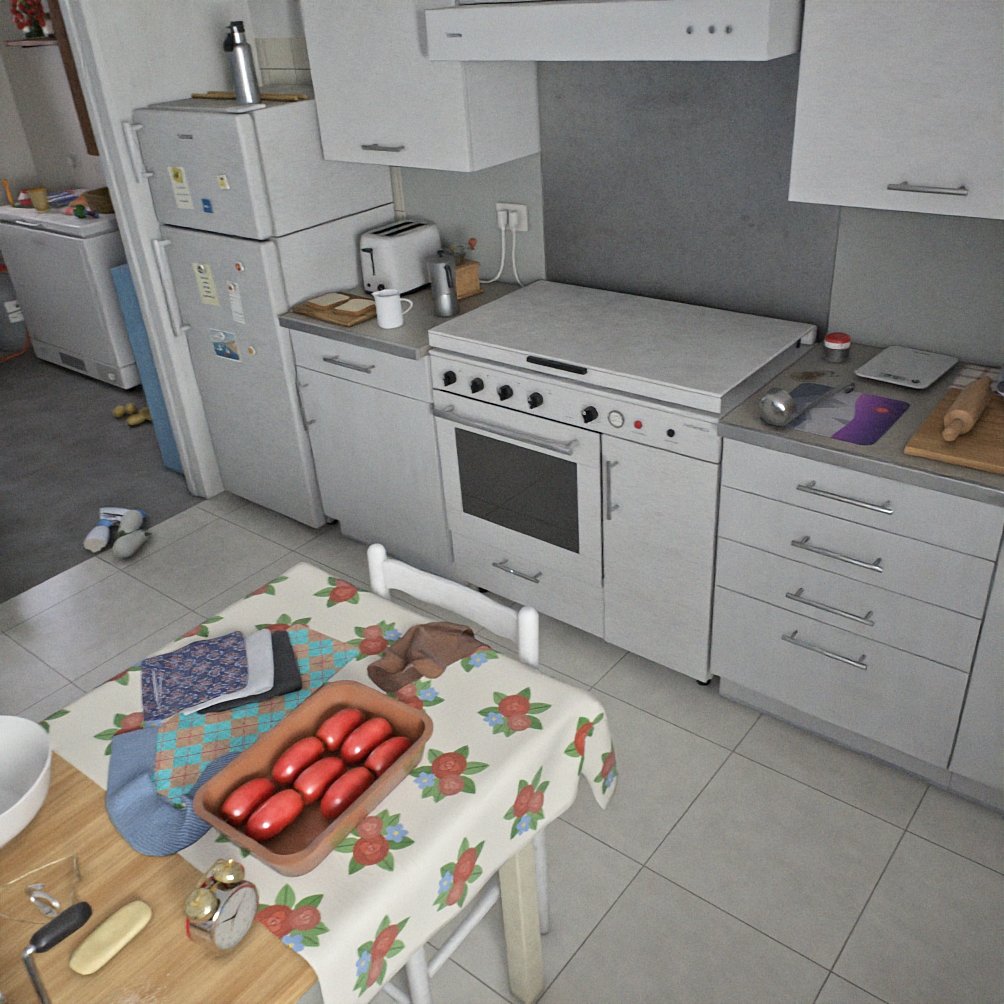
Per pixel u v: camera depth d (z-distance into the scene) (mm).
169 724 1508
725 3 1839
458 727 1460
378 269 2998
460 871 1314
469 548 2914
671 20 1921
